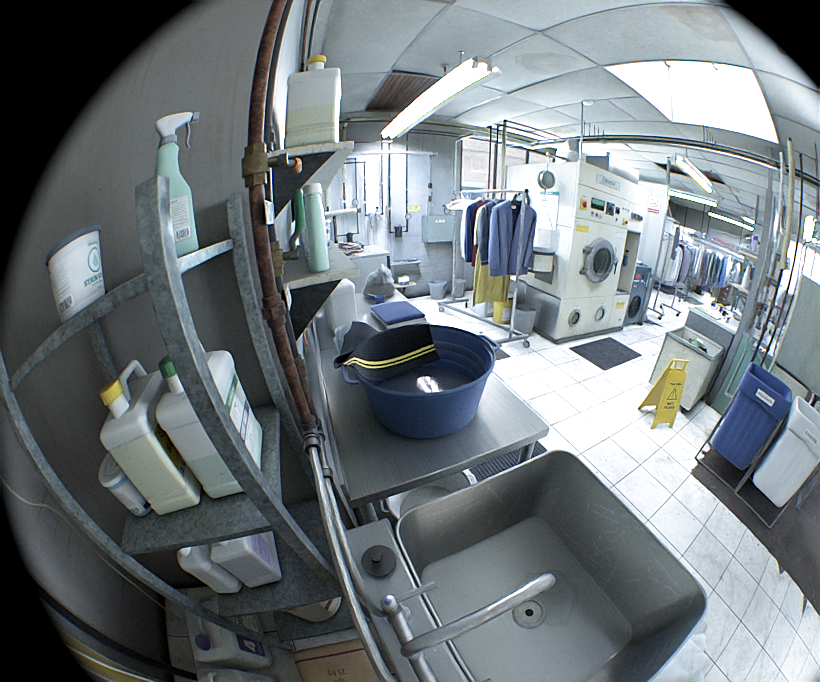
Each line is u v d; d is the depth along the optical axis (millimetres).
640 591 530
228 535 366
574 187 2268
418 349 920
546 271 2763
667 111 1349
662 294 6324
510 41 915
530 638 564
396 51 1042
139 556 600
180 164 272
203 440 354
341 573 275
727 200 3112
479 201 2479
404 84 1770
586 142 2458
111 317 323
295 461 817
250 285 487
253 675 514
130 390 307
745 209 2970
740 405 1350
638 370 2833
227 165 343
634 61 755
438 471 655
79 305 142
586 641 534
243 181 385
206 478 385
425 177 3469
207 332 508
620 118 1853
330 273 641
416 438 740
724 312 2231
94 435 369
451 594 681
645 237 3421
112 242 246
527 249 2584
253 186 231
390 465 662
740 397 1345
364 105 2099
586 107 1834
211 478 391
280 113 599
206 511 389
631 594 557
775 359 1259
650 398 2153
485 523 771
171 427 309
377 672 191
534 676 469
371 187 3242
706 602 337
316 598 624
